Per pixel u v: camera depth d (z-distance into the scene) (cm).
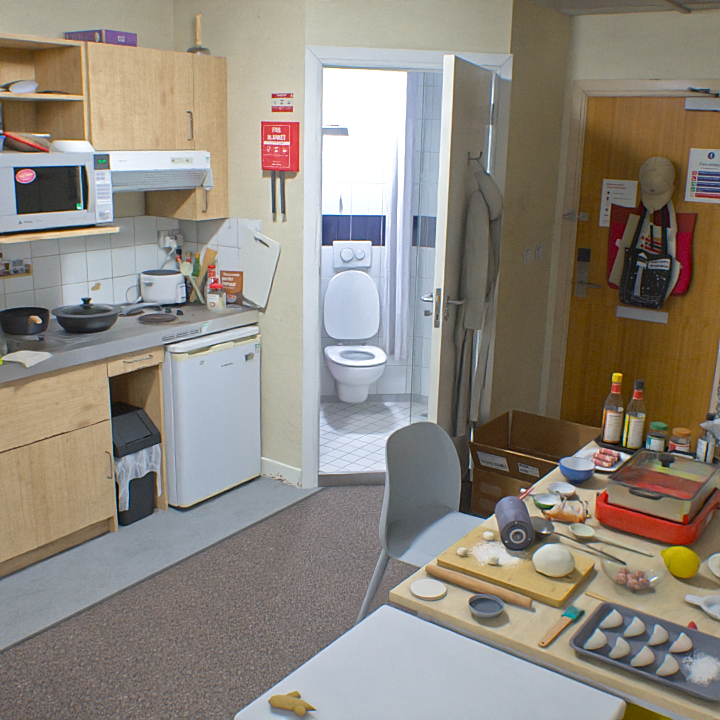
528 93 418.0
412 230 530.8
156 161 372.3
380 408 548.3
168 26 424.6
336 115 499.0
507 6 389.0
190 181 398.1
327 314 530.7
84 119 353.1
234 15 401.5
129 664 288.0
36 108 371.8
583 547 223.8
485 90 382.8
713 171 415.5
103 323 370.7
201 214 414.7
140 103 372.7
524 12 399.9
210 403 404.9
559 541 226.9
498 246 367.1
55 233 329.9
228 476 424.7
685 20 408.6
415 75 489.6
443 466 313.1
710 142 413.7
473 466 449.0
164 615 318.5
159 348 382.8
